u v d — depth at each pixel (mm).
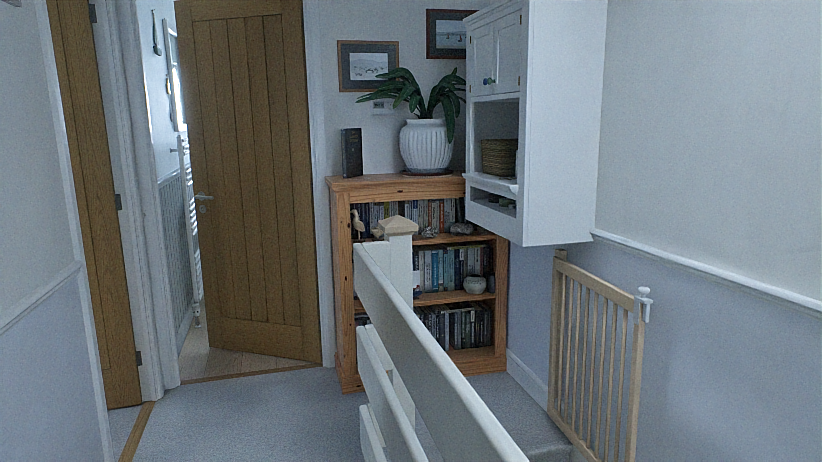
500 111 2467
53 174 1581
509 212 2145
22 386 1307
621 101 1840
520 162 1947
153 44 3196
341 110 2741
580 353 2202
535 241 1988
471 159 2435
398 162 2871
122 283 2491
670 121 1625
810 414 1261
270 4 2681
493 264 2935
